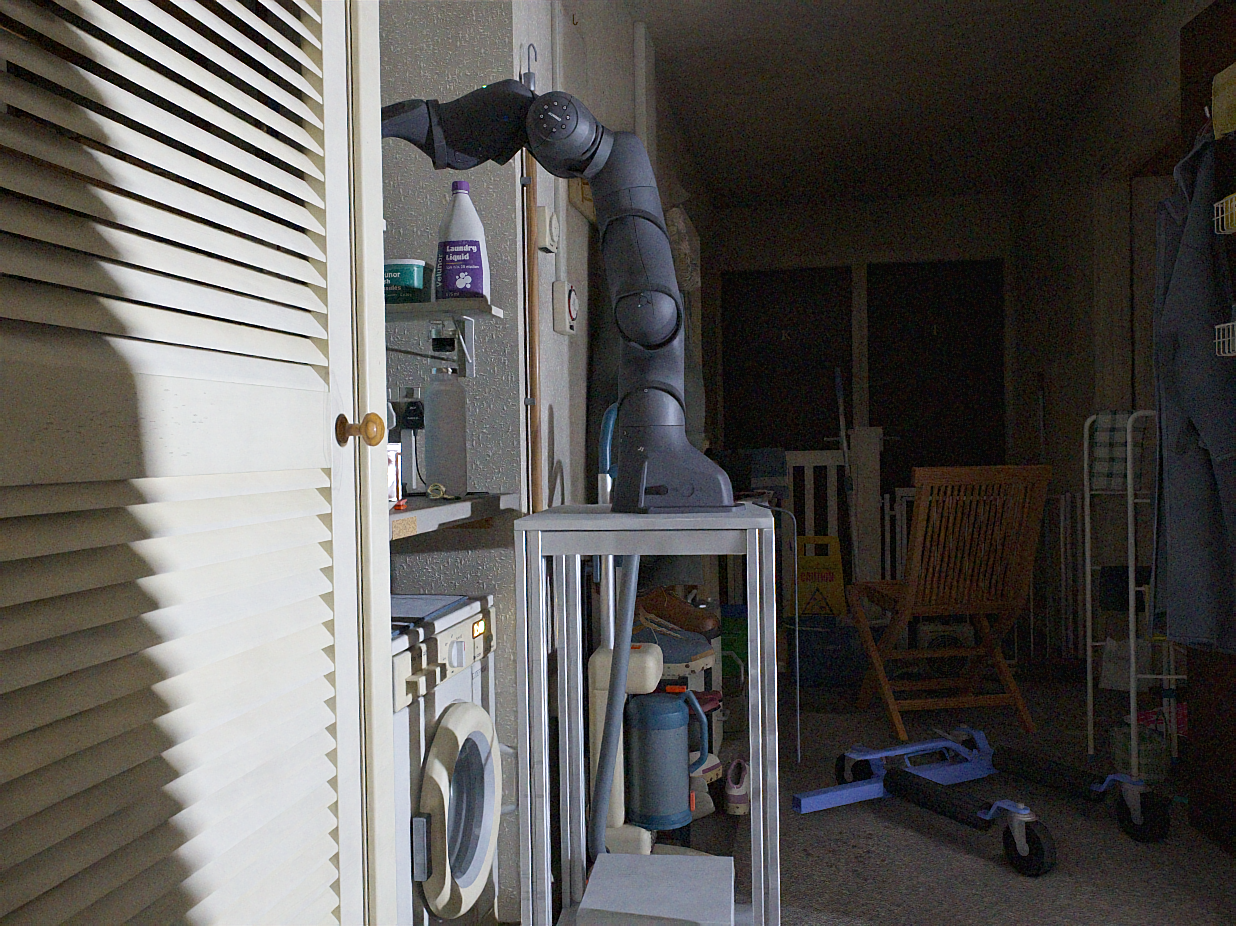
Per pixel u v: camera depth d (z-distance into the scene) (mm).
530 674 1610
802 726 3682
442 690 1807
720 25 3533
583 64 2722
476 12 2091
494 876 2078
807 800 2688
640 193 1720
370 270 1329
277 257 1167
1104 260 4194
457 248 1993
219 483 1033
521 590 1602
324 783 1258
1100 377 4217
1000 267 6073
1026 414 5757
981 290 6094
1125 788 2596
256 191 1128
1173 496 2392
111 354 880
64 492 822
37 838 782
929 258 6089
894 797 2936
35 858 794
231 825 1051
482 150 1757
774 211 6258
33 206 813
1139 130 3653
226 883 1048
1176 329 2386
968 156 5234
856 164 5349
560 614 1951
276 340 1163
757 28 3565
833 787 2763
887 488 6205
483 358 2099
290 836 1174
